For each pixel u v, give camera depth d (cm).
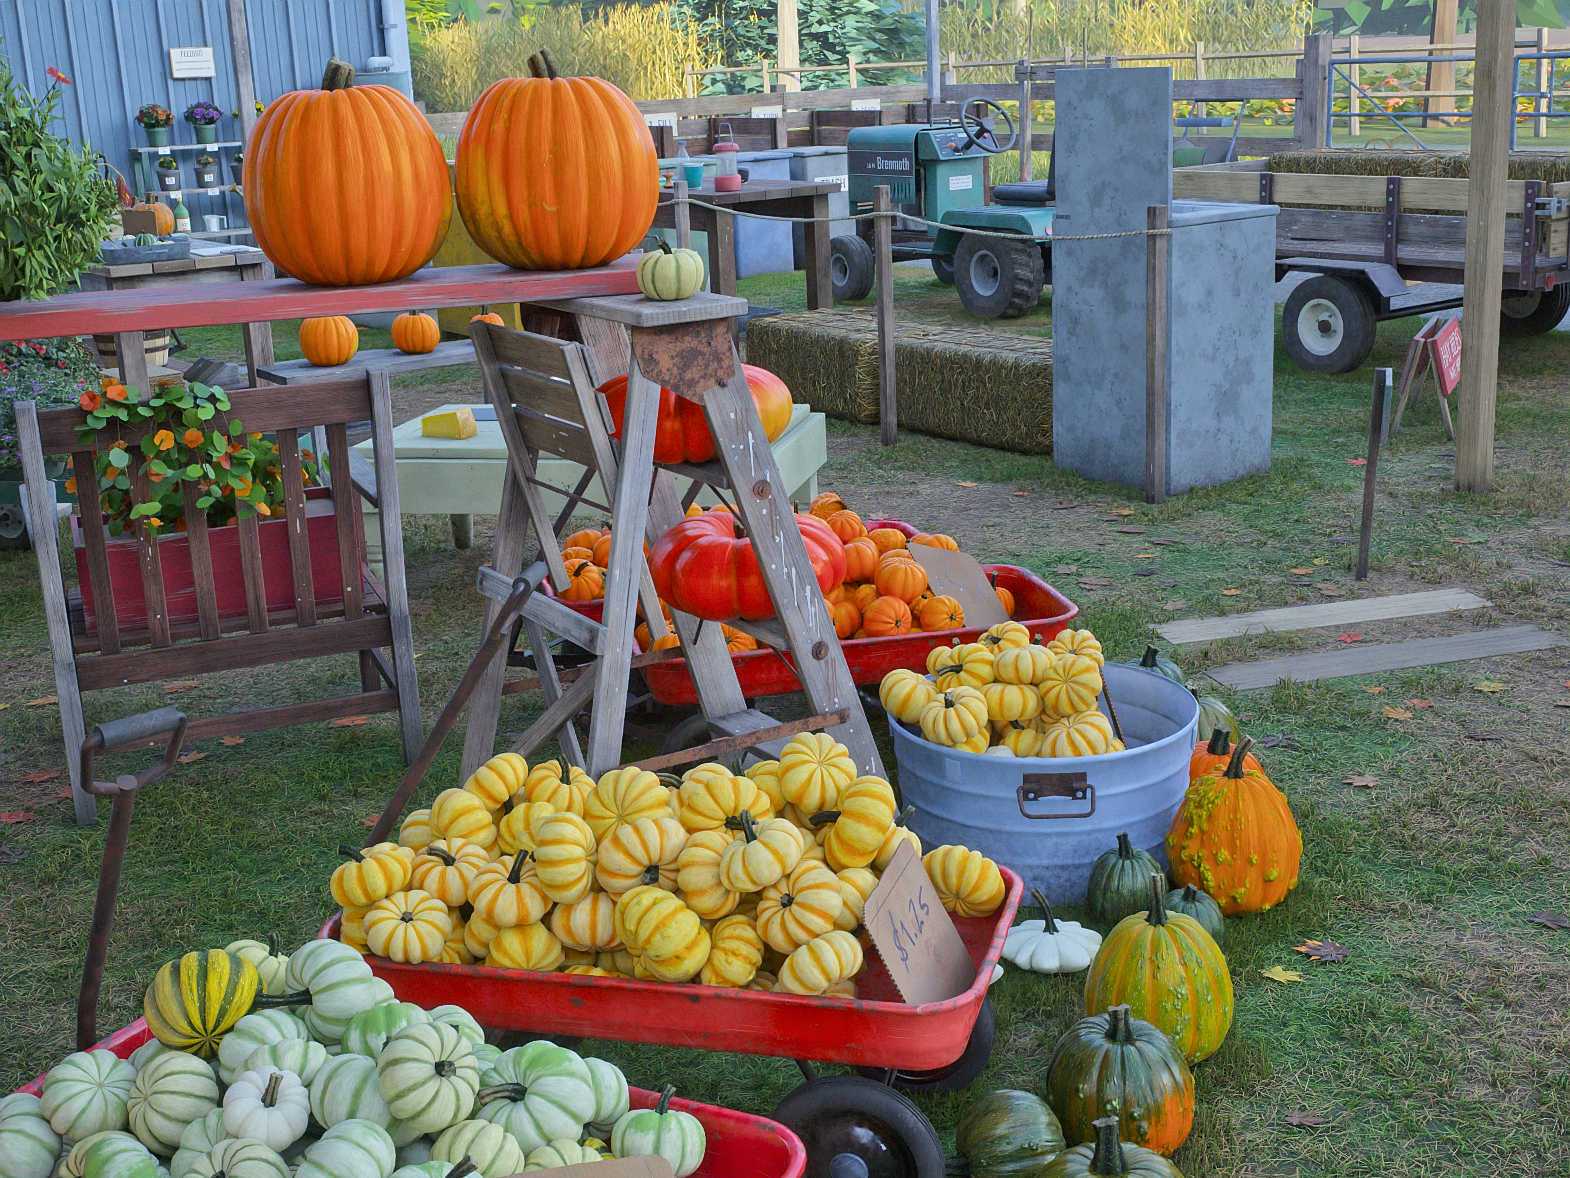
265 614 391.7
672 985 231.3
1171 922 271.8
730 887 232.5
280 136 278.0
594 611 399.0
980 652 337.3
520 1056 194.5
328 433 384.3
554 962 241.3
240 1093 188.5
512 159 284.6
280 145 277.4
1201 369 610.0
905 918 239.2
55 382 576.4
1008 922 243.7
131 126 1306.0
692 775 261.8
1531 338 866.8
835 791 248.0
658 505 330.4
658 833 239.3
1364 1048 276.3
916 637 364.3
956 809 328.0
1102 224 614.6
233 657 391.3
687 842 238.6
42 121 255.9
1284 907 316.1
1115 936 273.6
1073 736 319.1
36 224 255.2
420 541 594.8
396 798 258.1
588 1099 193.4
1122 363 619.2
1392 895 323.8
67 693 379.4
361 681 457.4
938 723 323.1
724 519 322.1
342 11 1377.4
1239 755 318.1
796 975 226.4
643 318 274.0
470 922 245.2
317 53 1372.8
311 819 380.4
